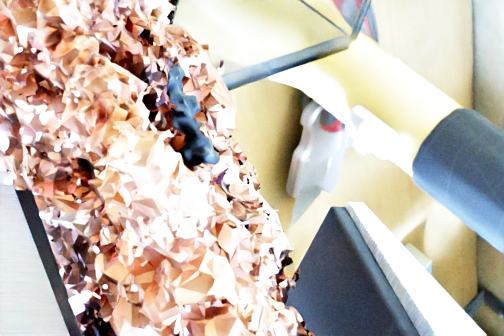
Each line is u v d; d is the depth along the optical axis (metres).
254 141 0.495
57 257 0.112
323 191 0.571
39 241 0.104
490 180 0.343
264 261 0.087
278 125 0.502
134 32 0.107
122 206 0.079
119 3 0.106
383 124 0.357
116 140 0.078
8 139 0.114
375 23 0.463
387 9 0.510
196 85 0.122
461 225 0.745
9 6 0.103
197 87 0.123
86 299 0.109
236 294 0.082
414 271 0.120
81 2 0.103
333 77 0.369
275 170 0.524
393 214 0.652
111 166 0.078
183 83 0.122
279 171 0.527
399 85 0.361
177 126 0.111
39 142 0.107
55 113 0.105
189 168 0.109
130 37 0.106
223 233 0.083
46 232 0.111
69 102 0.096
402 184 0.636
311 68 0.373
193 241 0.080
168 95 0.111
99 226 0.107
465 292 0.836
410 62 0.557
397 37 0.532
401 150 0.359
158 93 0.108
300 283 0.129
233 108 0.126
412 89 0.360
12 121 0.107
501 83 0.620
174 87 0.112
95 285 0.109
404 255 0.121
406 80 0.363
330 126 0.492
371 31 0.464
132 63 0.105
